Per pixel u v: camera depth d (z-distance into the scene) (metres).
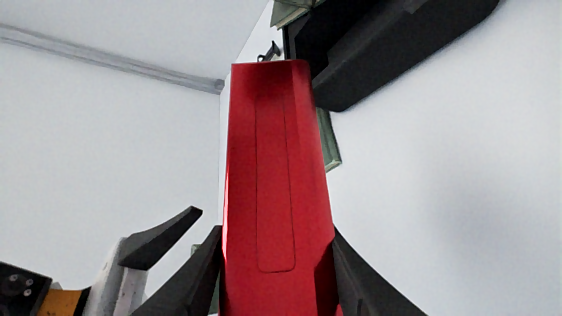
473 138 0.272
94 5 0.807
